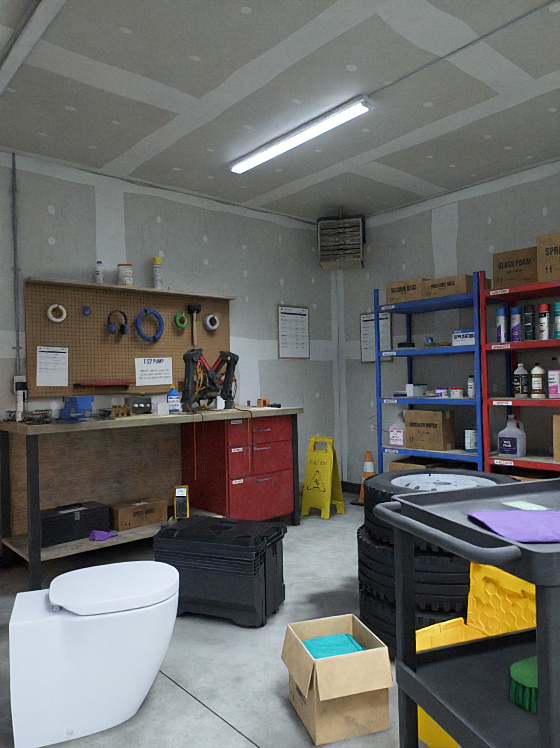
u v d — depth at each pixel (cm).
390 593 218.9
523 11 229.1
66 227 378.9
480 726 101.4
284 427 418.5
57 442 367.5
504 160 388.8
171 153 363.2
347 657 173.5
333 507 483.0
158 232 424.5
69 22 229.1
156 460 414.3
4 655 232.3
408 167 397.5
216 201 460.1
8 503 344.9
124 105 298.8
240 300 474.2
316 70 269.3
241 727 180.3
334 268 492.2
